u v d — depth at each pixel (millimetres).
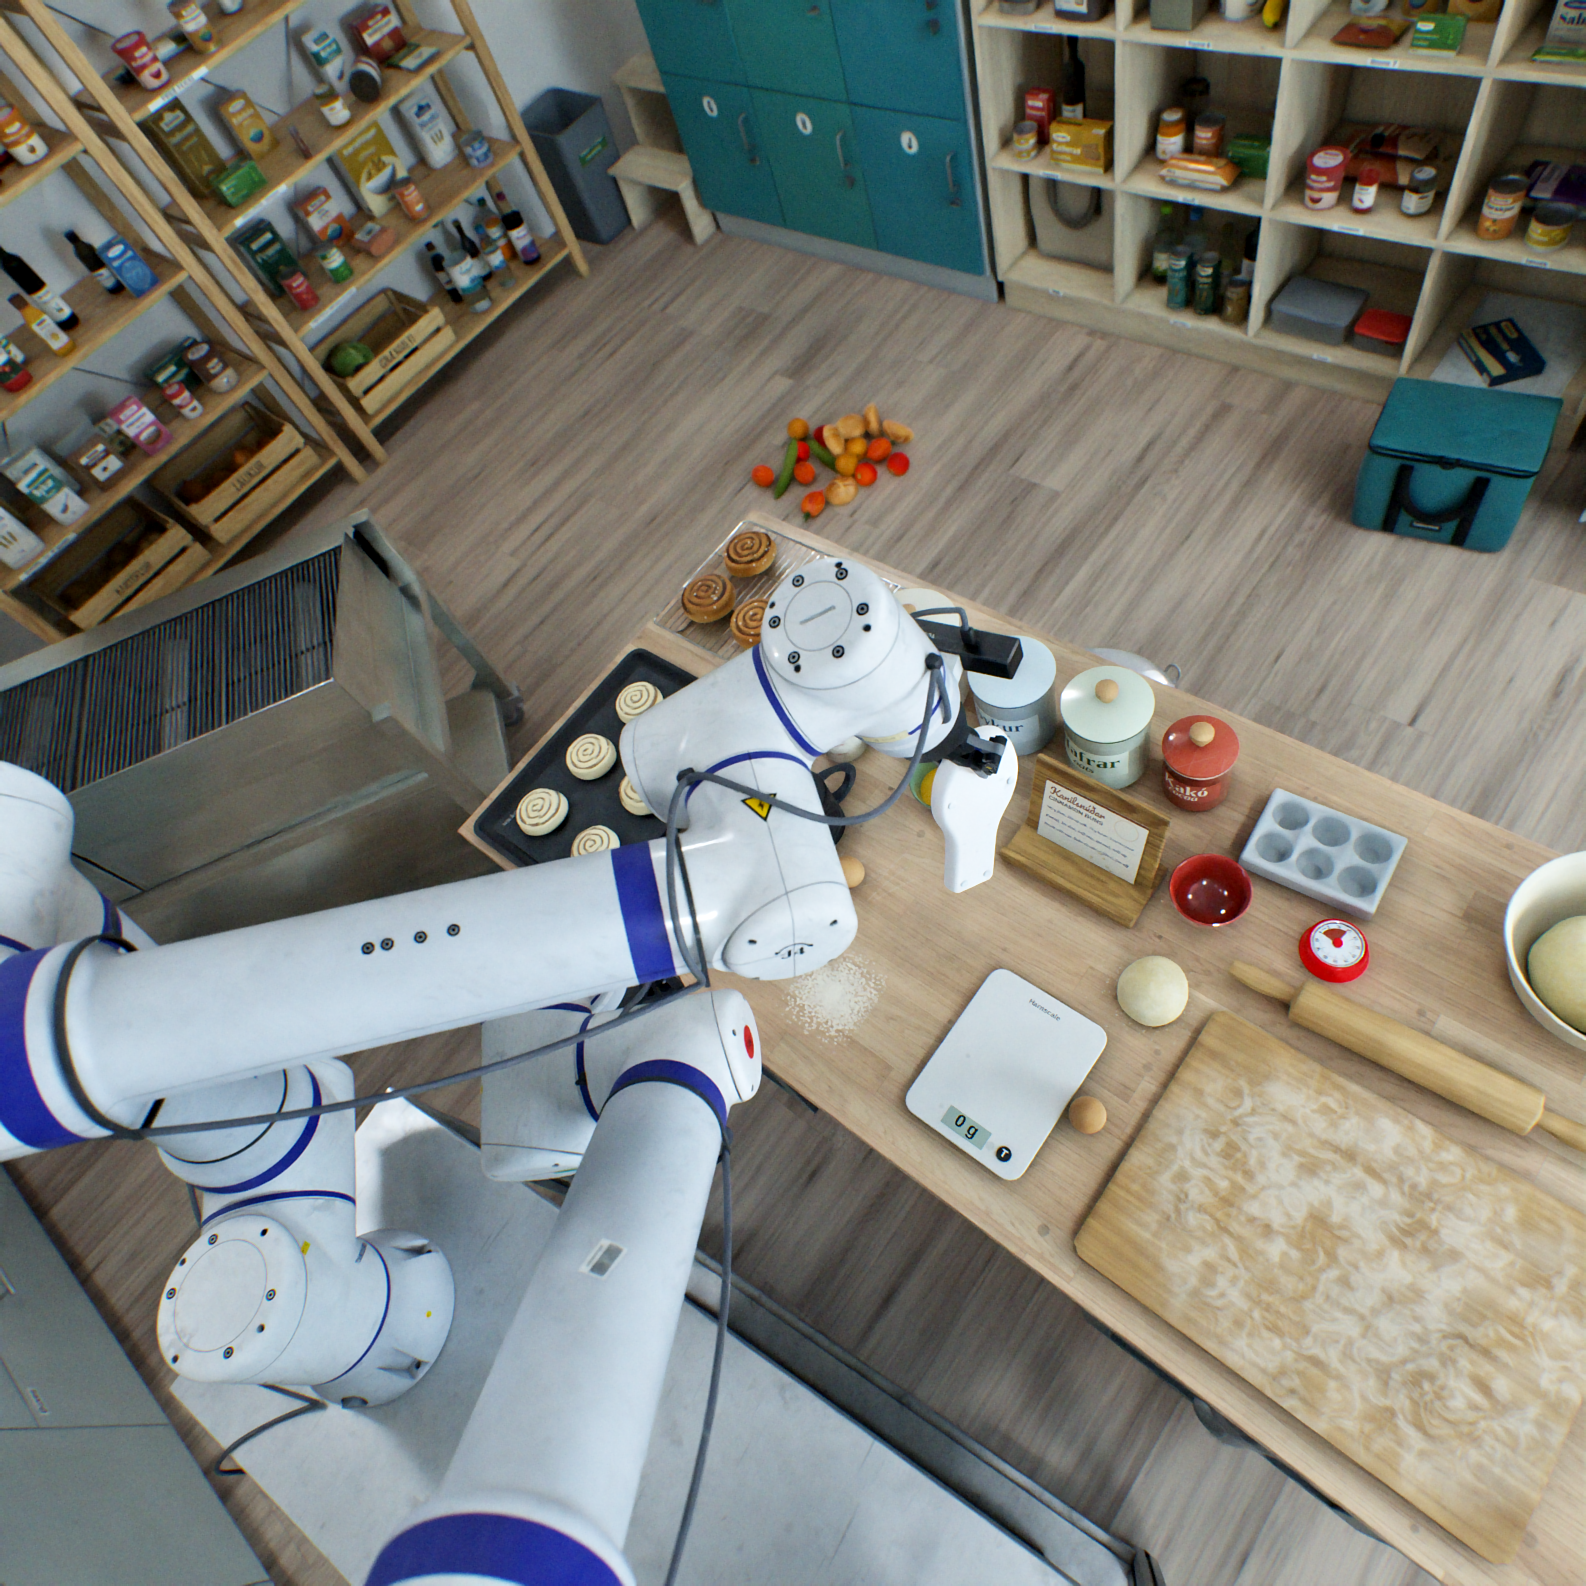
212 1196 1138
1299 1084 1196
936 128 2989
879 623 716
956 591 2870
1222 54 2757
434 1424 1236
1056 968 1349
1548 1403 1006
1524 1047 1177
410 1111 1446
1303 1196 1139
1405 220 2463
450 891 700
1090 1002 1317
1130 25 2487
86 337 2983
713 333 3721
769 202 3656
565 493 3468
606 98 4250
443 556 3453
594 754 1655
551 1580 455
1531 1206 1086
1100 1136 1235
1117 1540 1653
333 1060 1271
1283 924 1309
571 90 4121
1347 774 1387
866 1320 2020
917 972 1390
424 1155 1409
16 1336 2042
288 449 3526
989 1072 1285
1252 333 2888
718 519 3233
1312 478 2781
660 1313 629
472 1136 1613
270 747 1993
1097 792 1317
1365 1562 1679
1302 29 2284
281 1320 1055
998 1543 1054
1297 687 2482
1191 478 2877
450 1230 1349
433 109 3608
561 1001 716
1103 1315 1143
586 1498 508
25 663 2352
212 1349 1048
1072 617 2736
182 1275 1095
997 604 2815
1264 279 2772
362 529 2341
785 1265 2105
